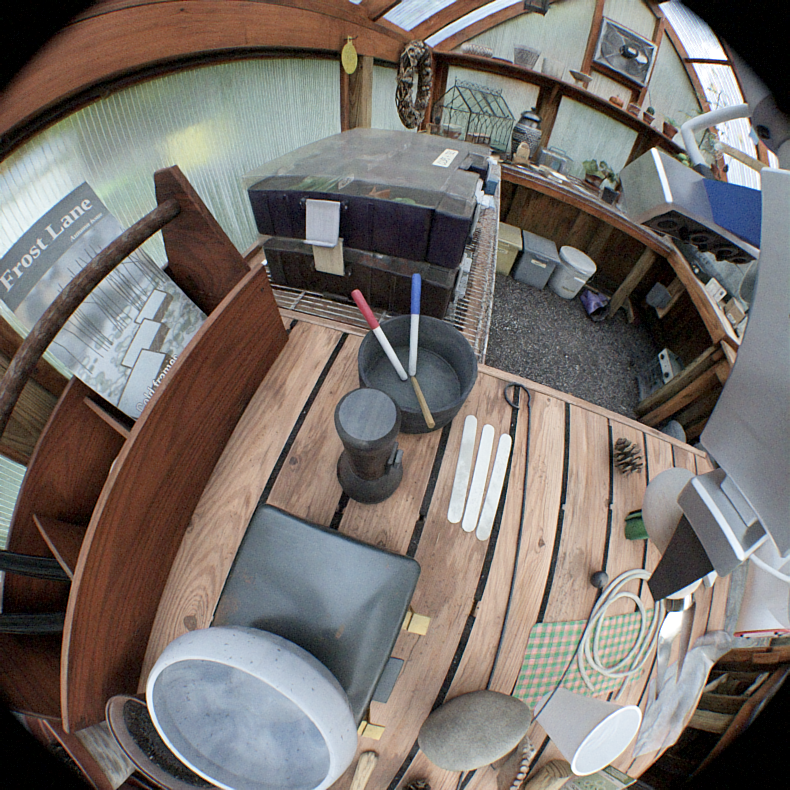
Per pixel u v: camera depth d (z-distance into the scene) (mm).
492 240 652
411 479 336
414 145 403
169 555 249
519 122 1050
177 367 226
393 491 307
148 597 207
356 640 145
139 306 277
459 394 385
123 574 173
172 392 226
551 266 1608
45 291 157
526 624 245
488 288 586
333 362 415
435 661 227
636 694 150
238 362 322
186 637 91
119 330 257
